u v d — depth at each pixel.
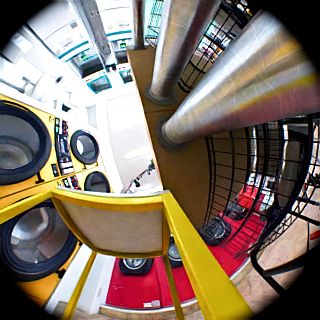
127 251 0.153
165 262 0.115
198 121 0.068
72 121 0.553
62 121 0.385
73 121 0.572
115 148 1.959
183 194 0.228
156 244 0.164
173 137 0.159
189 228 0.051
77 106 0.750
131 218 0.136
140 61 0.149
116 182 1.716
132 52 0.128
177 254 0.688
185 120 0.087
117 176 1.904
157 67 0.078
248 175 0.240
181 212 0.080
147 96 0.177
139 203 0.112
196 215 0.258
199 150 0.221
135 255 0.149
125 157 2.027
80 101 0.772
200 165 0.227
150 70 0.165
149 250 0.166
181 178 0.220
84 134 0.817
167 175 0.212
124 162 2.035
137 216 0.138
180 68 0.070
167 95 0.164
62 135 0.412
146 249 0.163
